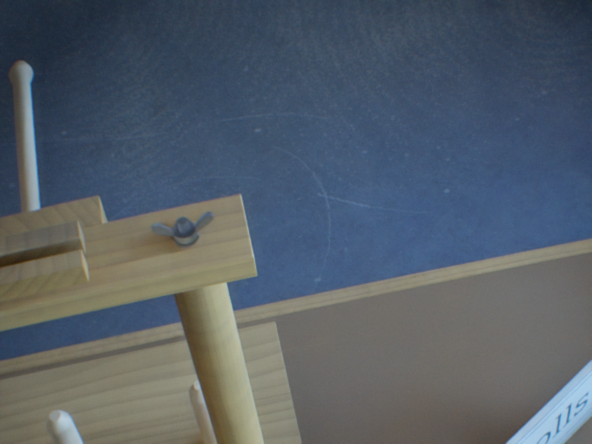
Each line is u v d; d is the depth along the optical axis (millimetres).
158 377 1099
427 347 1224
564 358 1212
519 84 2415
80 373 1105
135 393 1093
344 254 2237
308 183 2317
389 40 2485
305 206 2292
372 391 1203
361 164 2333
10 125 2427
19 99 730
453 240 2242
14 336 2186
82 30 2545
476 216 2265
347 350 1226
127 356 1111
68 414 1085
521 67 2437
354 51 2475
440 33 2490
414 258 2227
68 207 666
